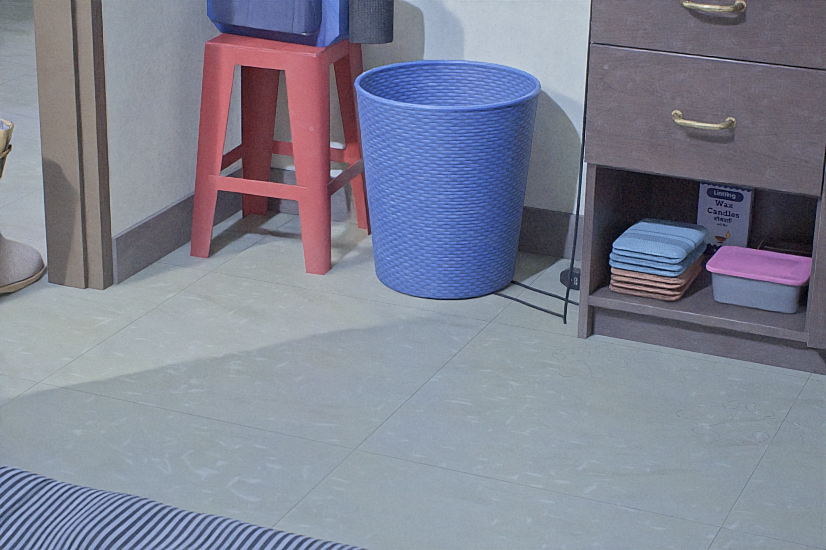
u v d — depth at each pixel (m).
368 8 3.675
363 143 3.644
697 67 3.209
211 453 3.010
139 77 3.676
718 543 2.763
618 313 3.475
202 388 3.246
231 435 3.073
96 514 1.753
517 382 3.295
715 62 3.193
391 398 3.222
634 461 3.012
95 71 3.520
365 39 3.700
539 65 3.786
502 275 3.689
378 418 3.145
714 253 3.667
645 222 3.549
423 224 3.587
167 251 3.865
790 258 3.453
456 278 3.632
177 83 3.818
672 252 3.403
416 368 3.345
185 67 3.838
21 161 4.450
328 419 3.138
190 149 3.911
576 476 2.958
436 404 3.202
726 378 3.329
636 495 2.901
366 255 3.888
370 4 3.672
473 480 2.938
